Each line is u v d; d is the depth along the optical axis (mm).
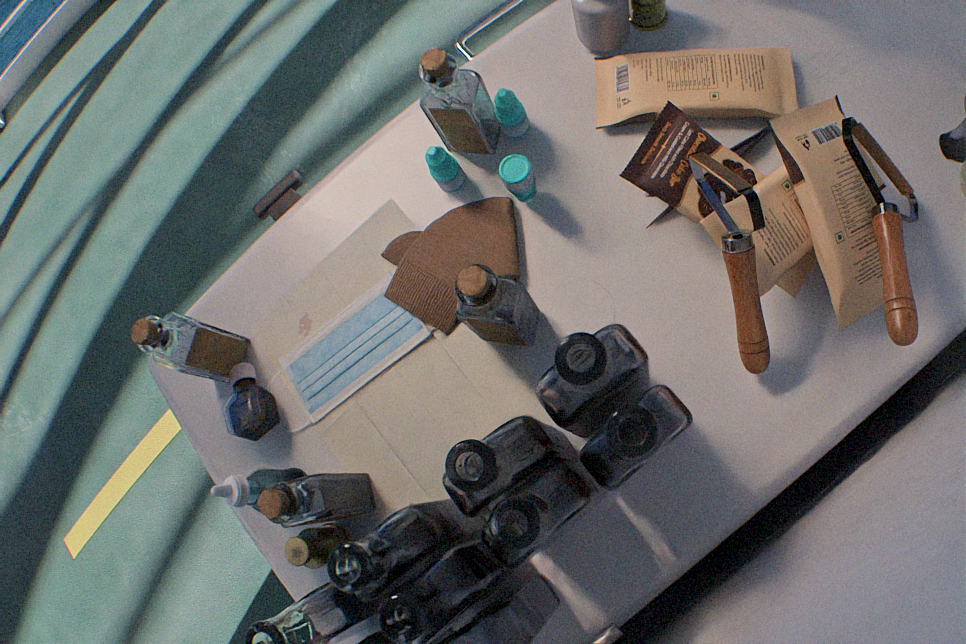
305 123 1220
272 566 594
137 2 1233
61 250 1210
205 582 1189
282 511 457
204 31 1229
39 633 1181
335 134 1219
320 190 603
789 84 592
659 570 592
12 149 1220
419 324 594
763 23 610
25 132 1222
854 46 610
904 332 503
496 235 590
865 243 553
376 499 593
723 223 524
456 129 553
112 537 1190
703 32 609
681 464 595
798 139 514
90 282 1208
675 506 594
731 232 519
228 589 1188
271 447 594
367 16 1229
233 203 1214
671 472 595
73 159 1218
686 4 610
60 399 1199
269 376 596
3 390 1199
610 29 563
